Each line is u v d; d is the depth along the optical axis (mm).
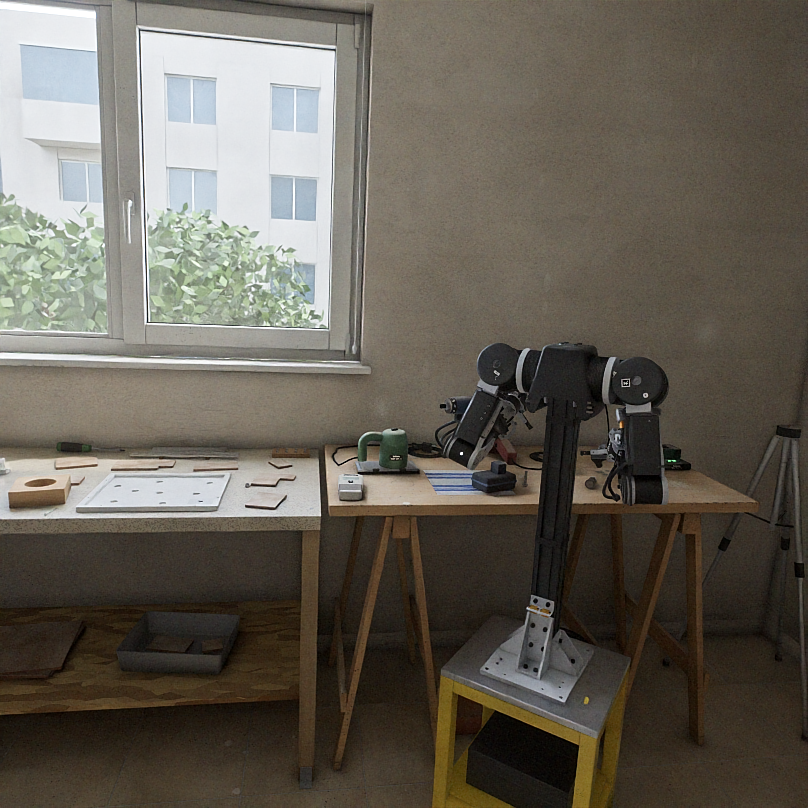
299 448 2088
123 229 1990
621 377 1275
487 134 2036
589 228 2144
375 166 2004
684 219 2187
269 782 1695
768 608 2538
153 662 1759
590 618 2436
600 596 2424
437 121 2006
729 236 2222
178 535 2138
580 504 1658
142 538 2122
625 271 2191
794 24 2113
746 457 2401
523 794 1447
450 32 1961
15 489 1508
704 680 1867
